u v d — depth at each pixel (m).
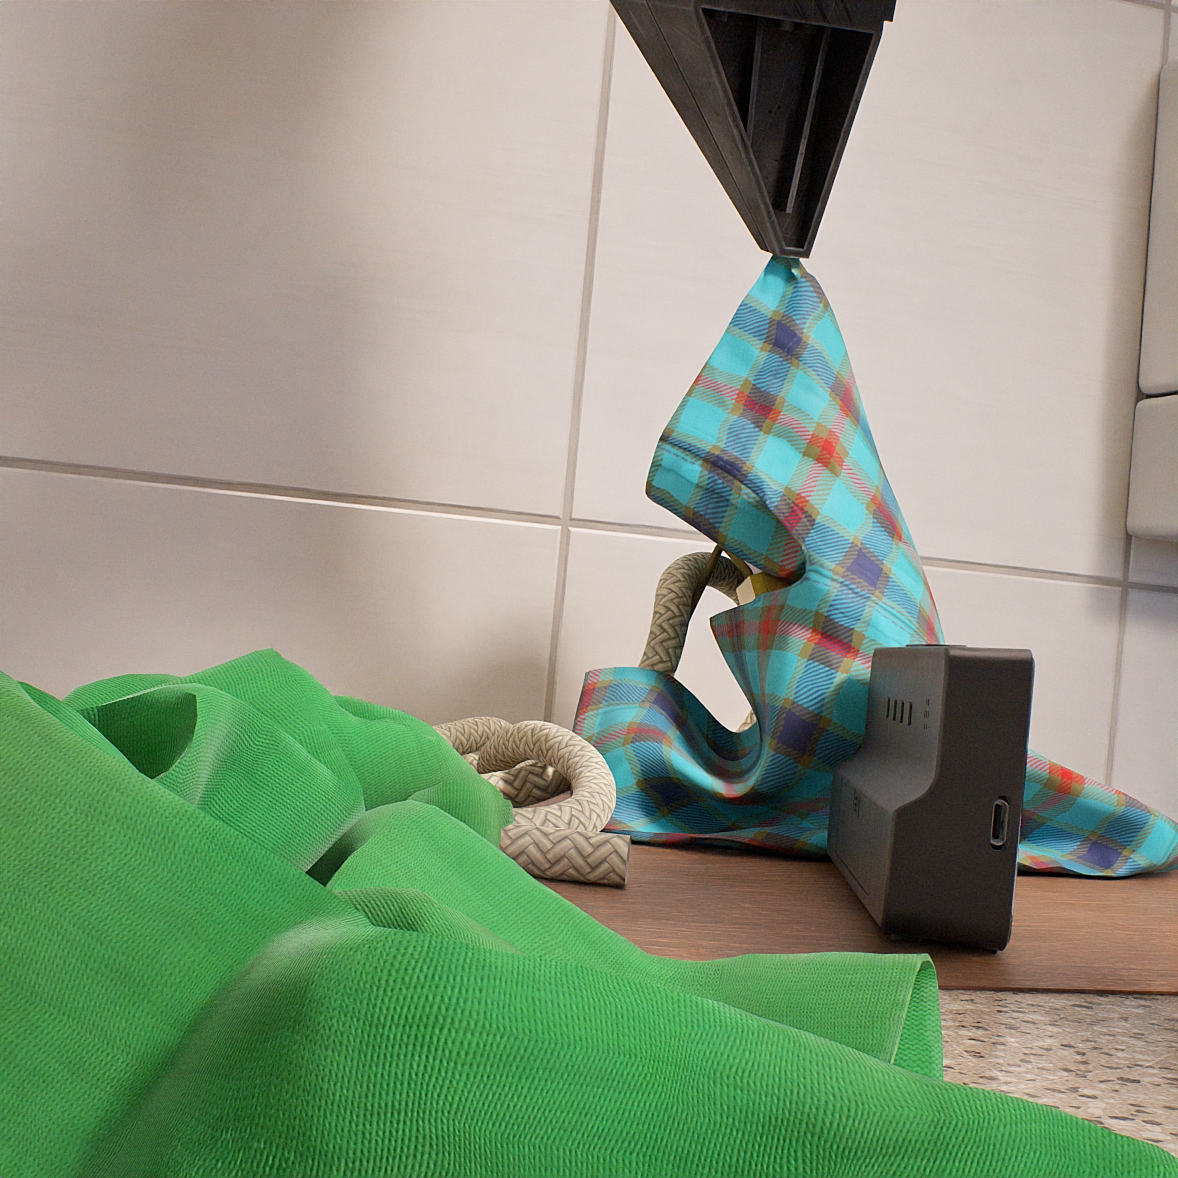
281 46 0.753
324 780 0.229
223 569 0.749
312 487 0.759
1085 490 0.860
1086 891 0.550
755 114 0.608
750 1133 0.143
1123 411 0.866
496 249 0.780
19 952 0.157
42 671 0.730
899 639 0.571
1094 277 0.861
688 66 0.589
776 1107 0.143
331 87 0.759
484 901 0.234
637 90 0.797
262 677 0.247
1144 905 0.527
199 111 0.744
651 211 0.799
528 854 0.466
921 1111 0.146
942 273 0.839
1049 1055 0.308
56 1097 0.156
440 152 0.773
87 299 0.733
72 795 0.163
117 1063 0.158
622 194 0.795
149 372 0.740
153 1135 0.148
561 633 0.790
